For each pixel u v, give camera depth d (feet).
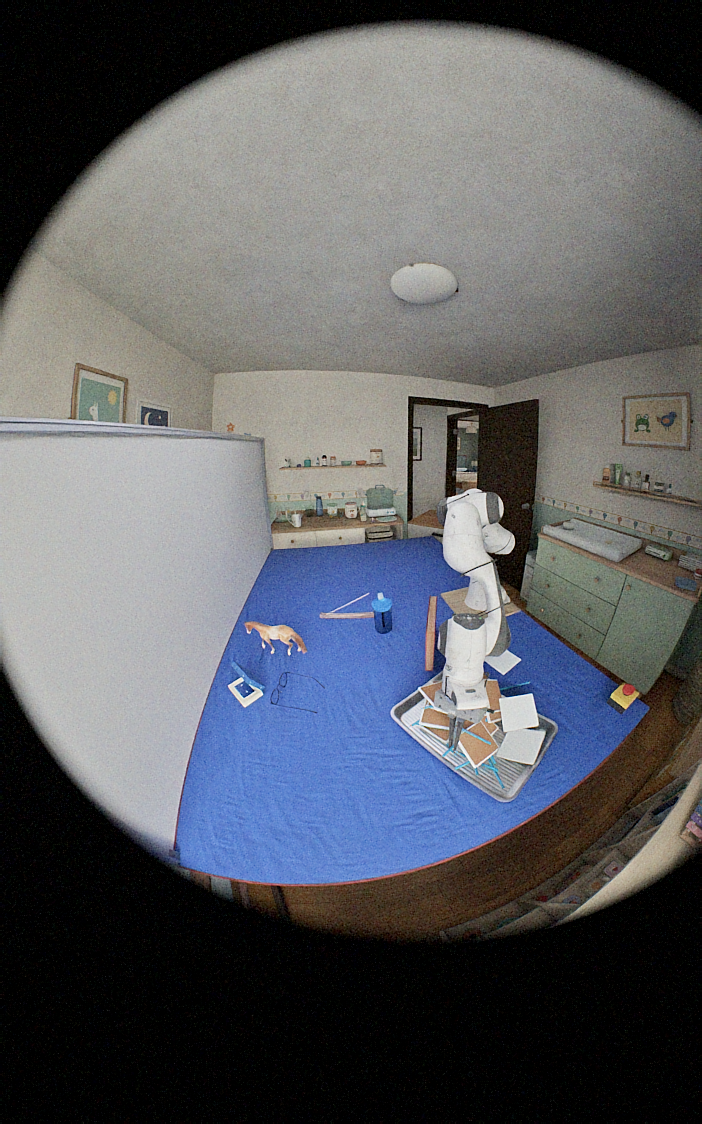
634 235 1.374
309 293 3.243
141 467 1.218
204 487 2.347
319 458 8.162
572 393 6.650
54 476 0.394
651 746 1.822
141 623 0.943
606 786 1.495
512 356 6.333
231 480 3.216
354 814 0.739
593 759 0.990
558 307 3.479
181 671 1.197
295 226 1.736
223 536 2.786
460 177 1.259
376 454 8.365
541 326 4.329
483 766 1.165
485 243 2.228
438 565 5.002
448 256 2.555
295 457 7.844
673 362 3.616
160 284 1.725
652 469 4.528
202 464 2.304
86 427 0.599
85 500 0.633
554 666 2.201
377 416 8.707
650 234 1.241
